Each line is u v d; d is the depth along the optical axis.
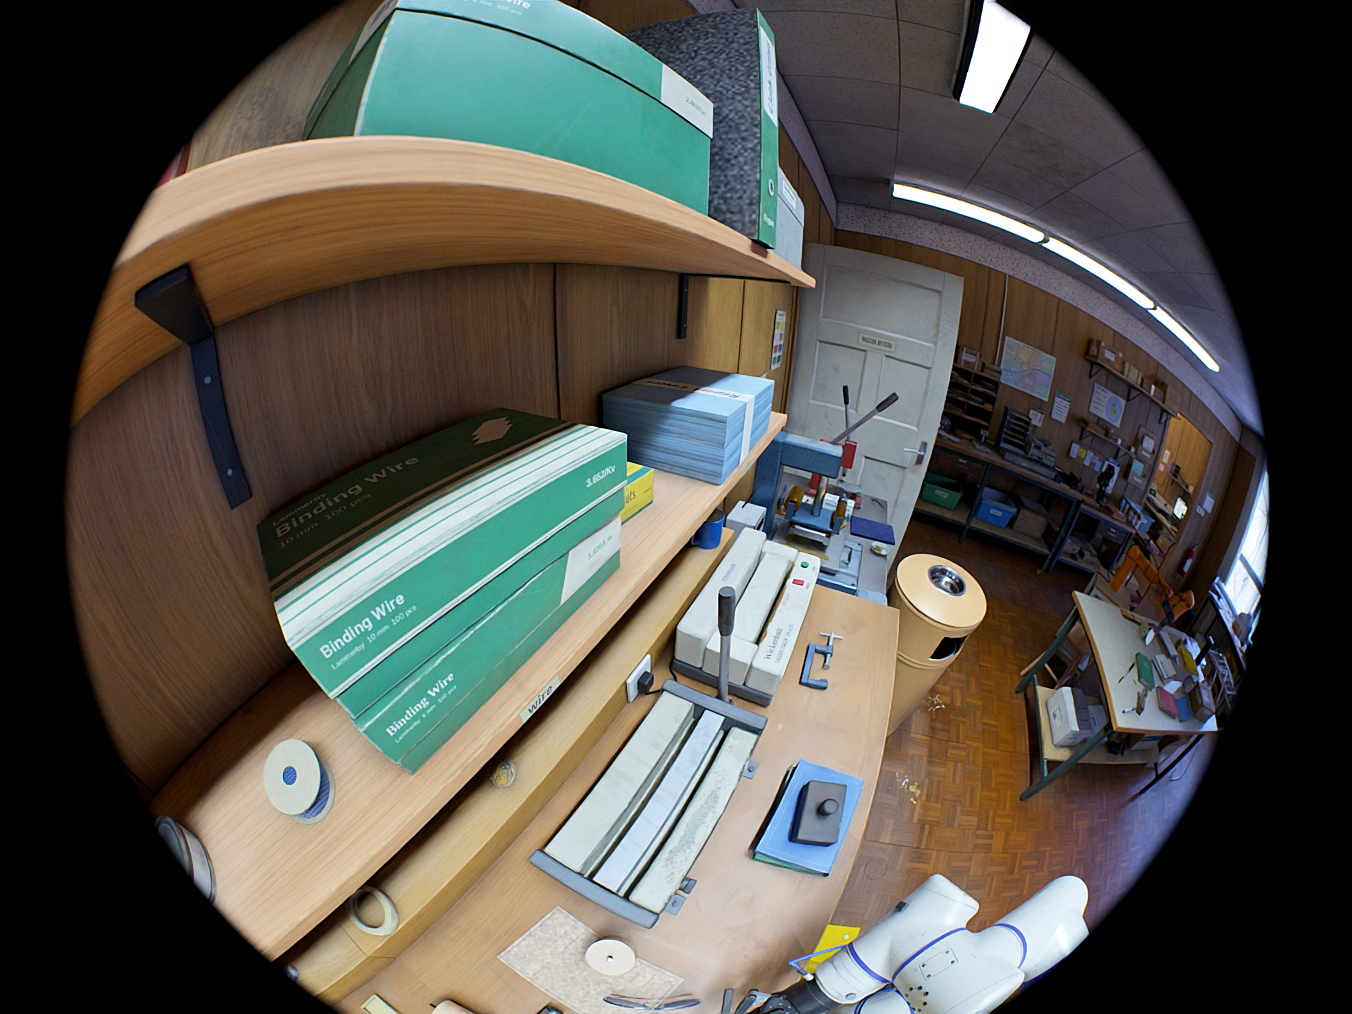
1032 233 1.256
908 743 1.391
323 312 0.210
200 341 0.101
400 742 0.179
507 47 0.077
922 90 0.561
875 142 1.206
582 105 0.139
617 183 0.153
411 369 0.321
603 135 0.166
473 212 0.126
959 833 0.890
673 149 0.224
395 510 0.219
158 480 0.093
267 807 0.105
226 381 0.143
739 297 1.057
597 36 0.104
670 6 0.275
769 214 0.339
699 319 0.866
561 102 0.128
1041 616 1.960
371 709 0.165
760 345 1.376
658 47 0.222
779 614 0.837
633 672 0.751
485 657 0.250
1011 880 0.529
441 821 0.411
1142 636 0.737
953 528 3.061
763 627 0.919
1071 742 0.860
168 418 0.094
